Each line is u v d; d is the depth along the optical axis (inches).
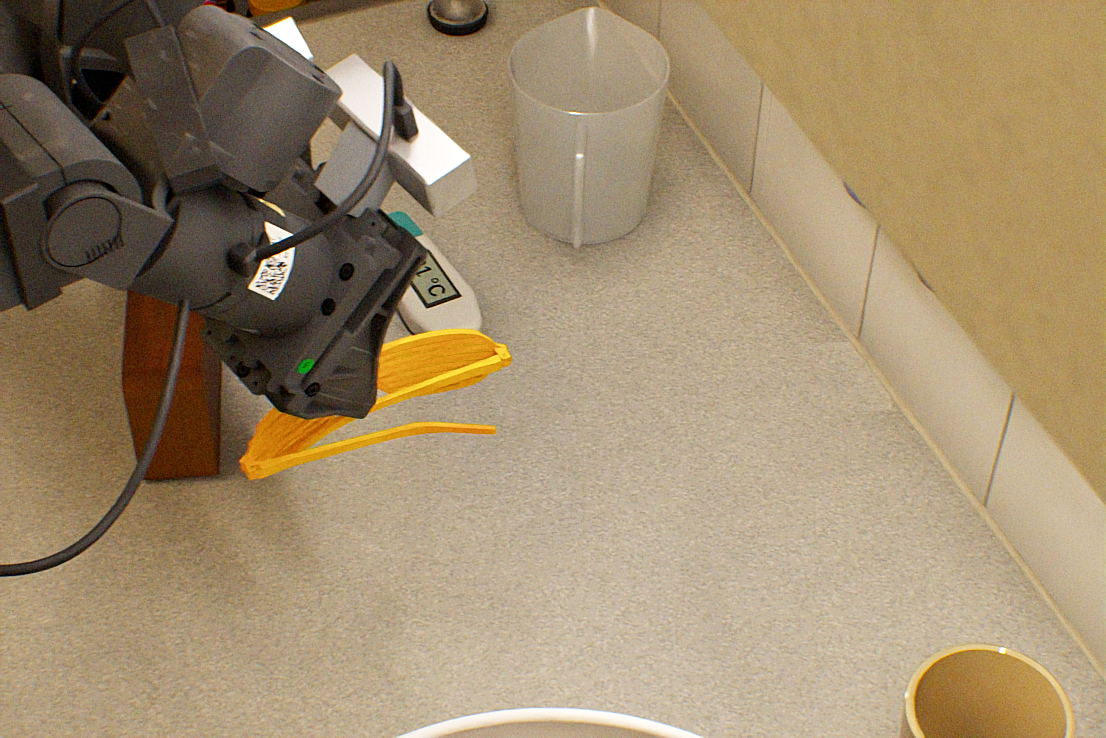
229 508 45.50
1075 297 15.87
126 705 41.71
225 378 48.38
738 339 49.53
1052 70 15.28
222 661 42.52
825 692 42.15
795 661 42.70
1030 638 43.20
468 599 43.76
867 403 48.05
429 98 56.11
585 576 44.25
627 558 44.62
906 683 42.33
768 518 45.48
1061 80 15.20
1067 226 15.69
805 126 19.60
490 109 55.80
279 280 34.08
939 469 46.59
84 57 39.99
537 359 48.96
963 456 45.92
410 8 59.11
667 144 54.82
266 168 32.18
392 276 35.66
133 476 31.83
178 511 45.42
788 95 19.76
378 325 36.93
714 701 41.95
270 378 35.70
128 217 30.31
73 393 47.96
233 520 45.25
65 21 39.67
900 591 44.06
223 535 44.94
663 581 44.17
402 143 34.53
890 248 46.44
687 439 47.16
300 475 46.22
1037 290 16.38
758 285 50.91
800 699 42.02
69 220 29.59
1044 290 16.28
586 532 45.13
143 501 45.61
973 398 44.70
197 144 30.99
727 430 47.38
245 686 42.08
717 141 54.23
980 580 44.30
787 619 43.48
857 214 47.55
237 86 31.32
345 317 35.26
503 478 46.23
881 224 18.66
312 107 32.02
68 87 40.47
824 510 45.67
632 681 42.29
